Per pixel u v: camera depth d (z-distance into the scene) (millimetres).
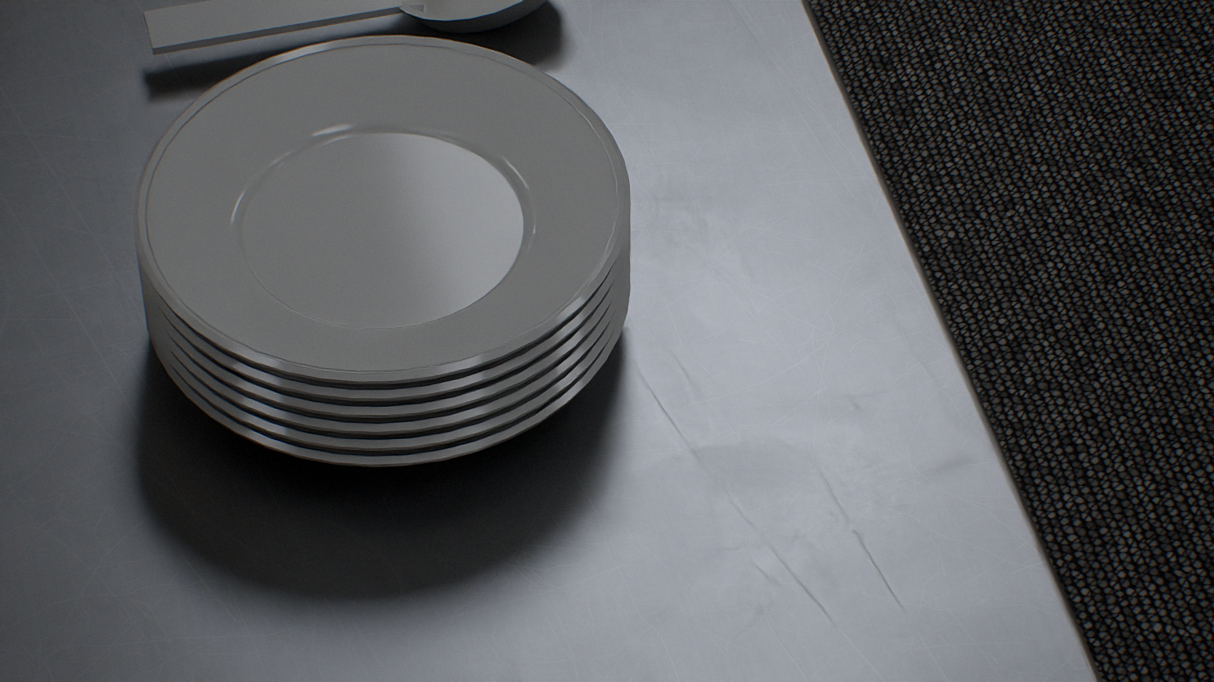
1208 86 2514
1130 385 2315
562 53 1201
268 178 1098
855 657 1022
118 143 1171
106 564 1046
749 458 1075
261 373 1034
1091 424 2292
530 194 1089
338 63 1120
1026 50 2540
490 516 1059
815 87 1189
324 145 1109
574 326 1048
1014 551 1049
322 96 1114
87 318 1116
